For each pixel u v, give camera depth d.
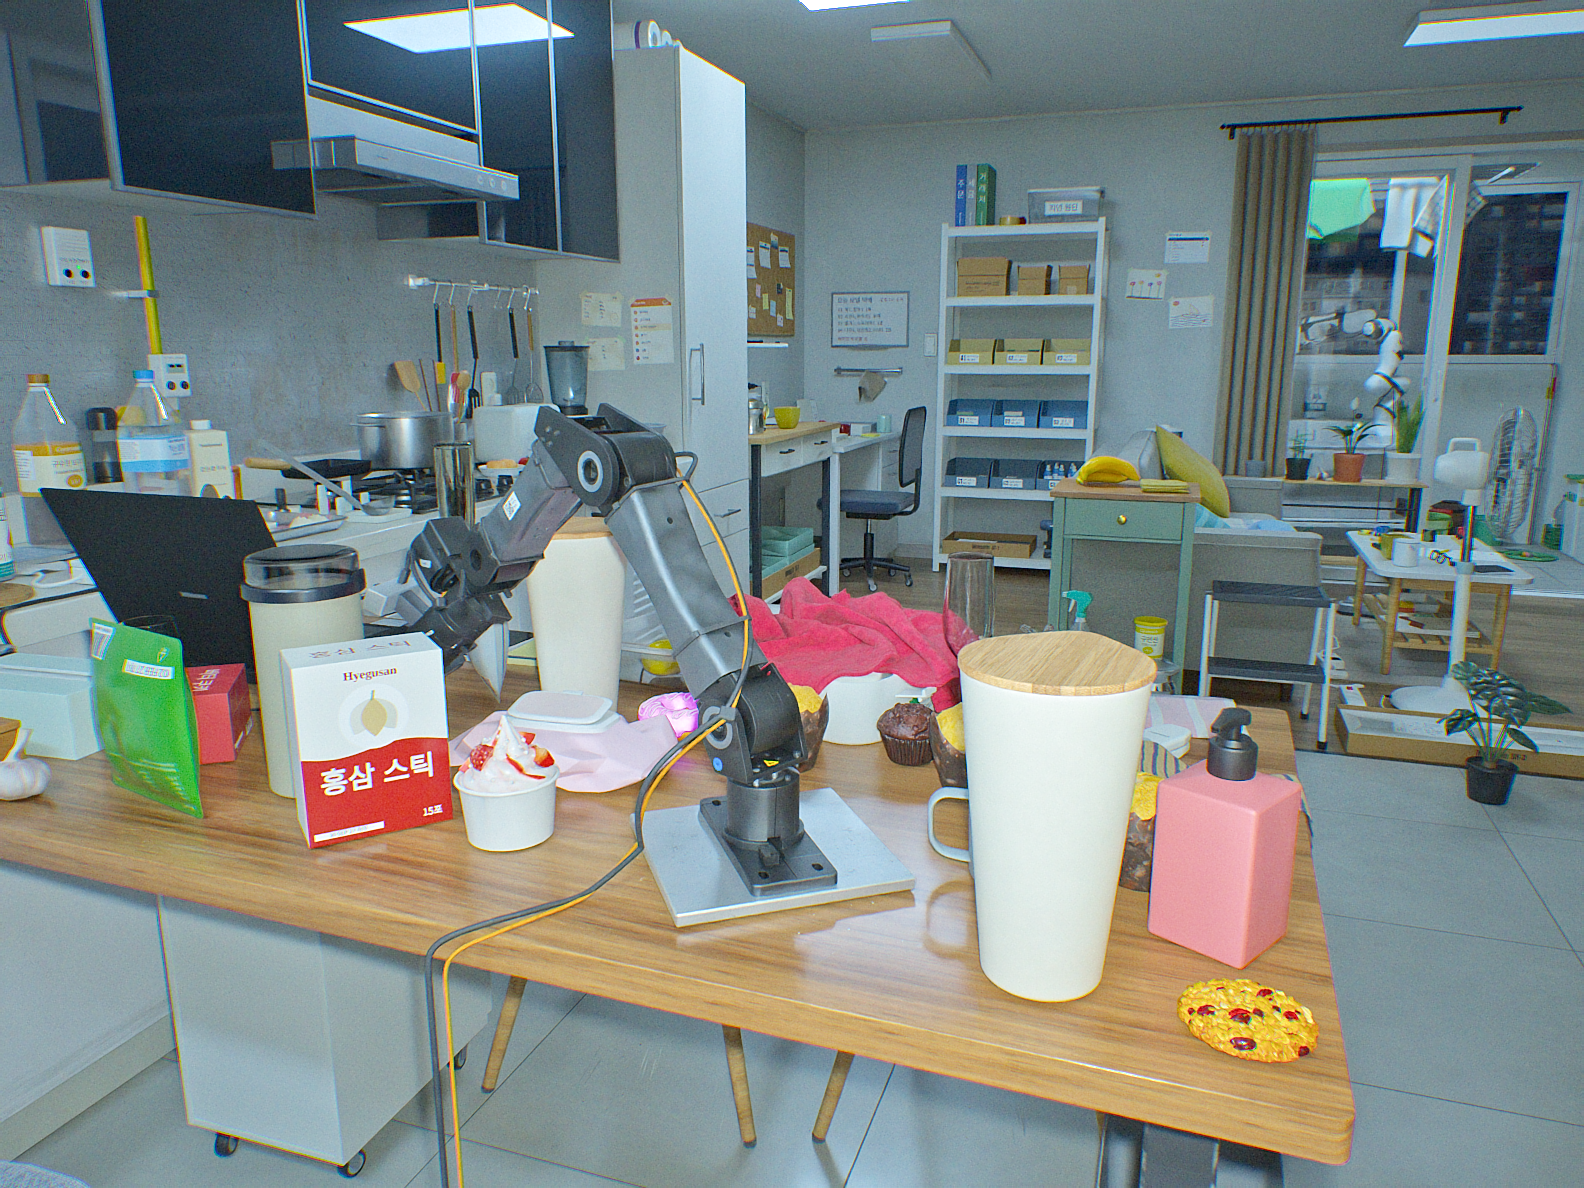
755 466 4.305
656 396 3.703
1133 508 3.408
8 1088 1.599
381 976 1.619
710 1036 1.963
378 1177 1.631
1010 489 5.828
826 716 1.191
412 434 2.779
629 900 0.920
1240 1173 1.382
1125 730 0.714
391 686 1.021
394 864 0.985
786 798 0.959
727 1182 1.620
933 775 1.189
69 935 1.672
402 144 2.592
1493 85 5.067
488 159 2.900
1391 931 2.313
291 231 2.730
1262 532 3.739
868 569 5.549
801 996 0.784
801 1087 1.828
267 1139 1.605
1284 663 3.440
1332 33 4.267
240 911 0.963
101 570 1.493
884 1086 1.830
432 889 0.940
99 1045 1.734
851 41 4.370
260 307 2.656
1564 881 2.529
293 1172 1.641
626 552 1.017
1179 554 3.765
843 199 6.166
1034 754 0.713
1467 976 2.148
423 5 2.620
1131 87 5.149
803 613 1.371
